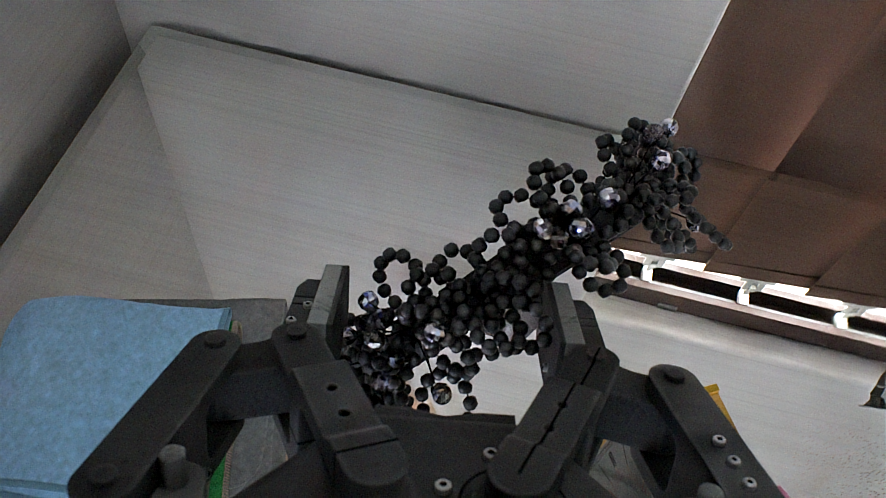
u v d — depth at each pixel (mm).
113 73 664
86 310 462
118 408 431
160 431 151
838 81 600
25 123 561
